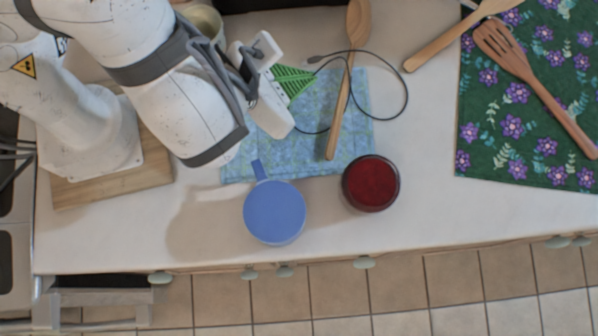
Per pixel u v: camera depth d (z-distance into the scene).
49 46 0.505
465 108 0.767
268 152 0.752
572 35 0.802
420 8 0.821
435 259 1.603
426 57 0.782
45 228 0.729
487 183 0.738
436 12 0.819
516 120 0.760
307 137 0.757
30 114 0.533
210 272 1.448
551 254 1.598
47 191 0.745
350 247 0.716
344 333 1.545
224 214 0.731
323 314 1.562
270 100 0.597
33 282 0.707
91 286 0.961
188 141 0.439
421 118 0.768
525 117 0.761
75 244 0.722
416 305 1.564
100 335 1.550
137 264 0.713
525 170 0.738
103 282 1.026
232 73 0.538
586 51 0.793
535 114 0.763
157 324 1.559
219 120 0.445
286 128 0.600
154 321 1.562
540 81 0.778
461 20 0.810
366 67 0.792
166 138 0.433
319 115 0.767
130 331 1.554
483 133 0.755
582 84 0.776
